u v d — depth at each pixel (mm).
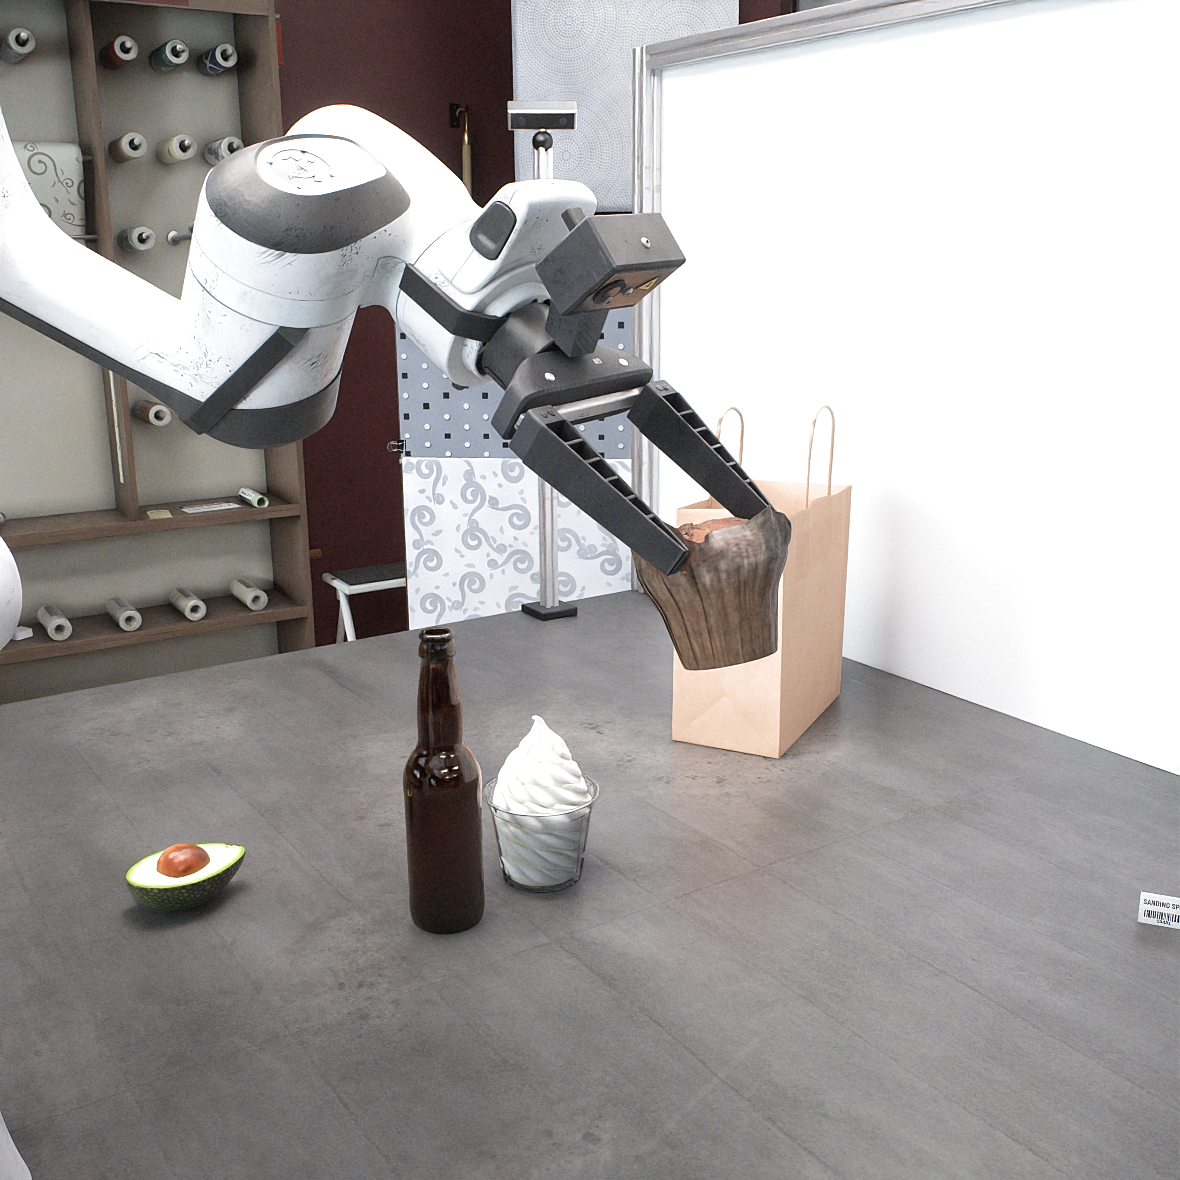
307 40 3170
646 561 673
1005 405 1380
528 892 1049
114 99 2950
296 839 1145
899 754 1329
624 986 915
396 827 1168
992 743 1358
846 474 1593
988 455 1408
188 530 3256
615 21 2925
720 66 1673
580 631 1760
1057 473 1338
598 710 1460
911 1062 828
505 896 1043
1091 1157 741
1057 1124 769
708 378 1788
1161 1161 738
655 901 1033
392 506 3564
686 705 1352
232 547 3327
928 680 1531
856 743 1359
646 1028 866
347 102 3256
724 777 1274
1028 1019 874
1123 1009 884
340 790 1248
